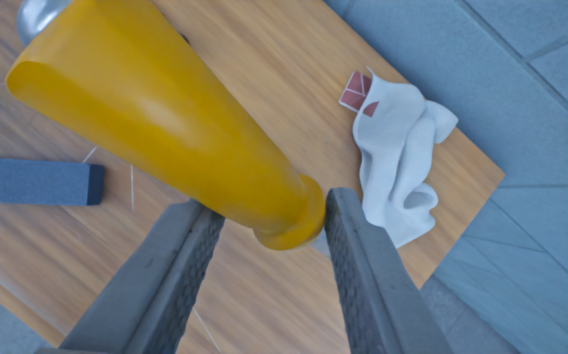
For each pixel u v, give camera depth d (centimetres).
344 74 33.3
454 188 34.2
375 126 31.7
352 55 33.6
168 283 5.2
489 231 54.8
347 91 32.4
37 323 27.7
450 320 127.8
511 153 34.3
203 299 29.8
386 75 33.9
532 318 78.2
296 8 33.0
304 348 30.8
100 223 29.0
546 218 39.4
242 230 30.7
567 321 62.8
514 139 32.2
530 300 68.5
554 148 29.4
